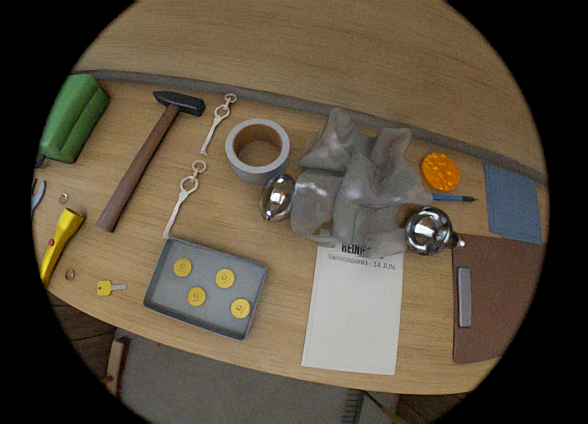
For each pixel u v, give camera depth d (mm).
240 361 305
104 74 445
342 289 342
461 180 417
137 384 953
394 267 357
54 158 359
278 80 371
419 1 206
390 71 307
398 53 278
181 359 1013
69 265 326
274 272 346
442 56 262
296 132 426
